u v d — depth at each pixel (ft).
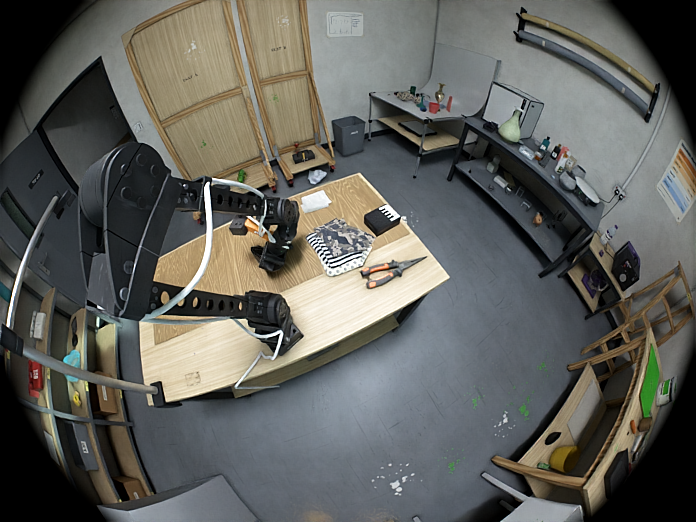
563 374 3.025
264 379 3.149
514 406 2.956
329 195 2.865
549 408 2.638
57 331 1.718
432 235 5.699
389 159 7.873
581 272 4.152
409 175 7.260
